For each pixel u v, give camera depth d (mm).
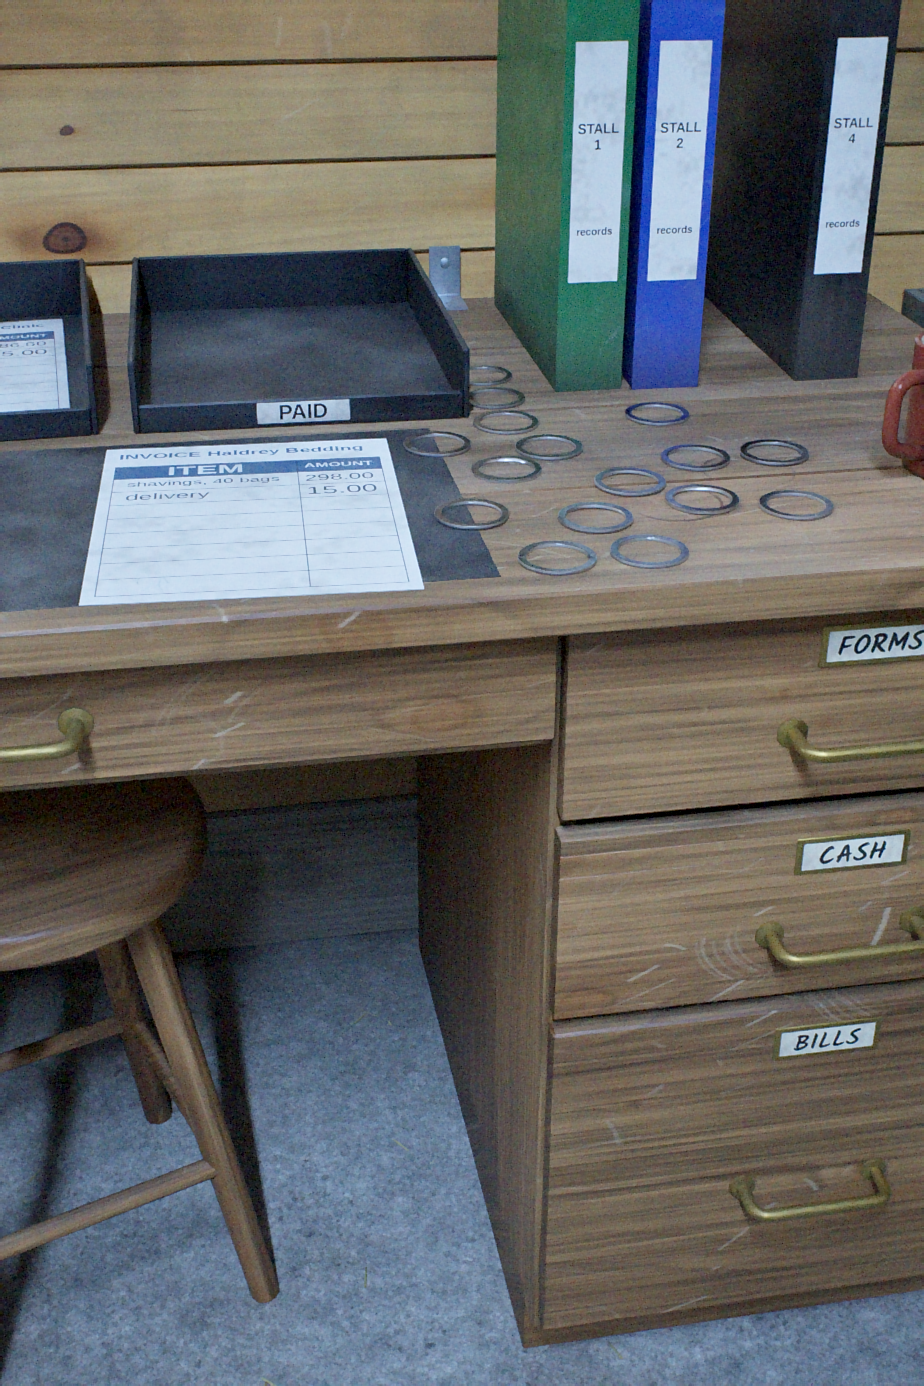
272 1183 1601
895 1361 1422
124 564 1039
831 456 1220
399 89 1509
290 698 1040
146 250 1535
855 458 1216
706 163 1279
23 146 1474
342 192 1543
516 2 1381
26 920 1200
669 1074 1245
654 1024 1221
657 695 1087
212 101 1485
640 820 1152
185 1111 1468
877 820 1169
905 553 1062
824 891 1190
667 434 1260
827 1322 1458
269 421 1265
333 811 1854
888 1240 1375
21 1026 1804
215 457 1209
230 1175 1414
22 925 1194
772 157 1393
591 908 1159
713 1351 1430
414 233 1573
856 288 1350
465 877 1535
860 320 1363
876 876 1192
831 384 1371
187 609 983
